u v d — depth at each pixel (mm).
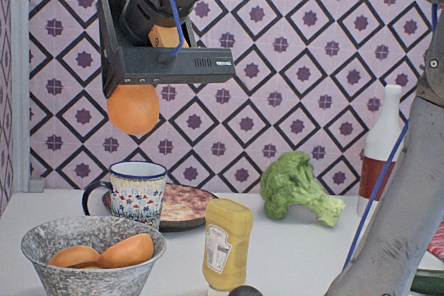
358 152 1369
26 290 826
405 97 1351
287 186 1128
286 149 1334
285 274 947
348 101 1328
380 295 484
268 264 979
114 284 686
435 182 444
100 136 1249
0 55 1034
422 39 1318
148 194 885
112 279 679
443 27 405
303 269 971
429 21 1309
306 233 1132
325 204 1150
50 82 1199
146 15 589
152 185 883
